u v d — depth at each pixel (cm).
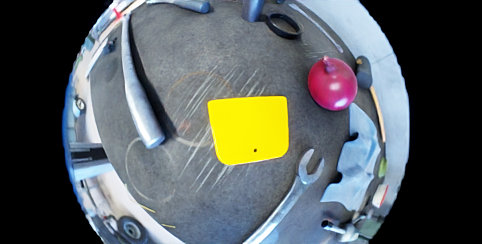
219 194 13.2
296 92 15.2
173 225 12.1
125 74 10.6
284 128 14.3
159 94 13.3
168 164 12.8
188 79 13.8
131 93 10.2
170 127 13.2
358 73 15.5
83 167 15.4
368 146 14.0
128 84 10.3
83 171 14.8
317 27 17.9
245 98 14.1
